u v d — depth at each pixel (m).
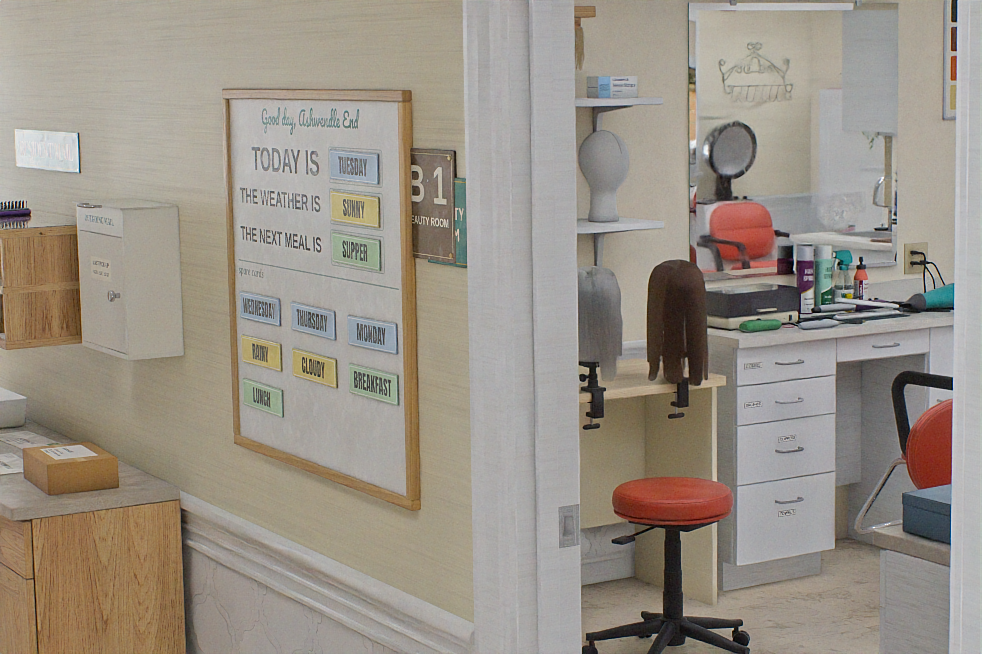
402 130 3.482
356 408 3.739
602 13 6.659
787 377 6.676
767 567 6.814
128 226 4.386
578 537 3.360
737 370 6.566
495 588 3.342
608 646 6.119
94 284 4.568
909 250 7.448
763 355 6.615
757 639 6.163
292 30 3.871
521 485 3.292
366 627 3.788
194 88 4.309
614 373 6.100
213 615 4.452
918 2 7.356
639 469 6.804
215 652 4.460
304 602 4.004
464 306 3.386
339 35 3.702
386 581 3.718
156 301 4.437
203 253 4.340
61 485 4.425
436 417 3.502
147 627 4.484
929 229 7.497
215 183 4.253
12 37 5.350
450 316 3.430
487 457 3.328
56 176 5.132
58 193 5.129
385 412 3.639
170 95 4.429
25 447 4.971
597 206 6.545
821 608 6.495
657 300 6.255
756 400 6.619
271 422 4.075
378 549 3.735
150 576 4.475
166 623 4.507
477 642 3.393
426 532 3.568
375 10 3.573
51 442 5.032
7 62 5.404
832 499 6.832
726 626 6.037
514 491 3.294
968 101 2.316
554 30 3.235
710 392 6.466
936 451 5.095
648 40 6.763
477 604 3.382
